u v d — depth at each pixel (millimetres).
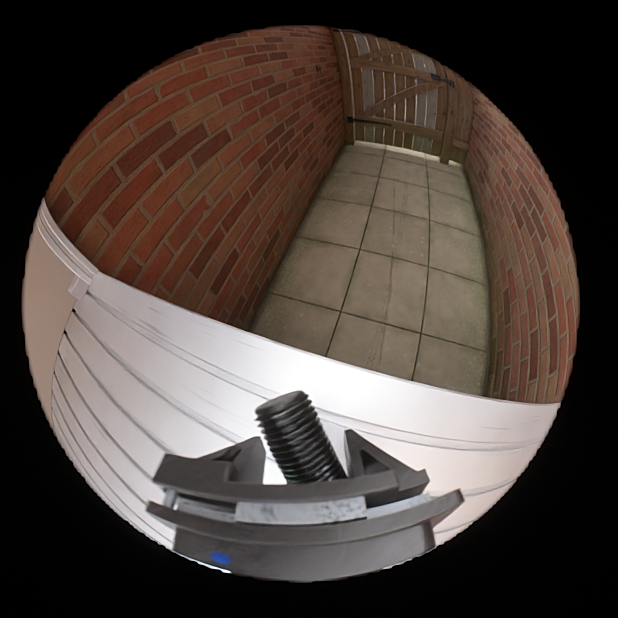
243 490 56
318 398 197
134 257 504
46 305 239
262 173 957
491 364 911
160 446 191
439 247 1328
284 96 849
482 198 1307
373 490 51
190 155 556
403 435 178
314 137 1352
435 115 1379
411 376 1011
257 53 505
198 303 819
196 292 793
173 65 257
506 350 797
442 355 1026
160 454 183
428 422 169
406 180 1695
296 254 1450
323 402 195
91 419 205
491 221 1157
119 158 342
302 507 51
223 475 61
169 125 429
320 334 1185
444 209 1486
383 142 1956
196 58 305
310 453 93
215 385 215
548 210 435
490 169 1082
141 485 161
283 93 829
